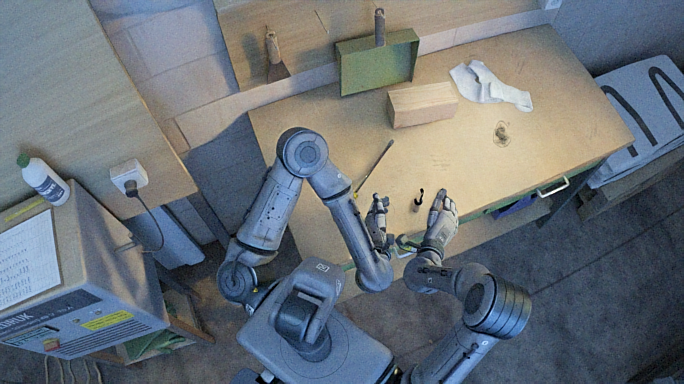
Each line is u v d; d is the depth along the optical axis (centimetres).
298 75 145.4
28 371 193.8
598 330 204.7
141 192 130.4
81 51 78.9
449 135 145.6
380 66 142.7
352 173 140.0
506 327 67.3
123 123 102.6
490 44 162.7
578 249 222.9
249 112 149.7
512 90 153.1
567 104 151.5
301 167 89.5
